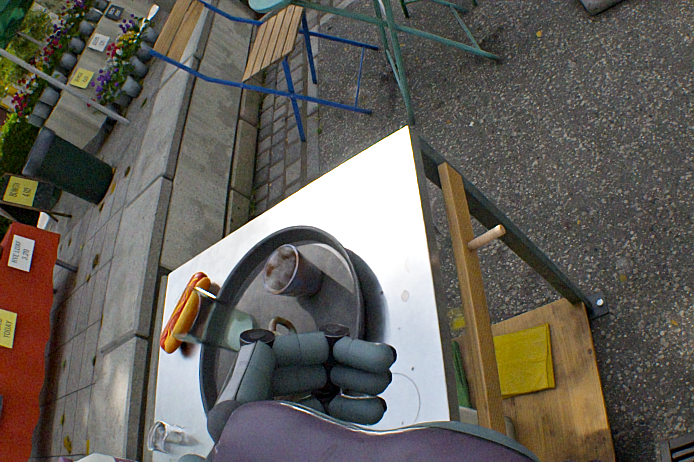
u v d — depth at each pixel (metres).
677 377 0.912
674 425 0.872
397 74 1.891
